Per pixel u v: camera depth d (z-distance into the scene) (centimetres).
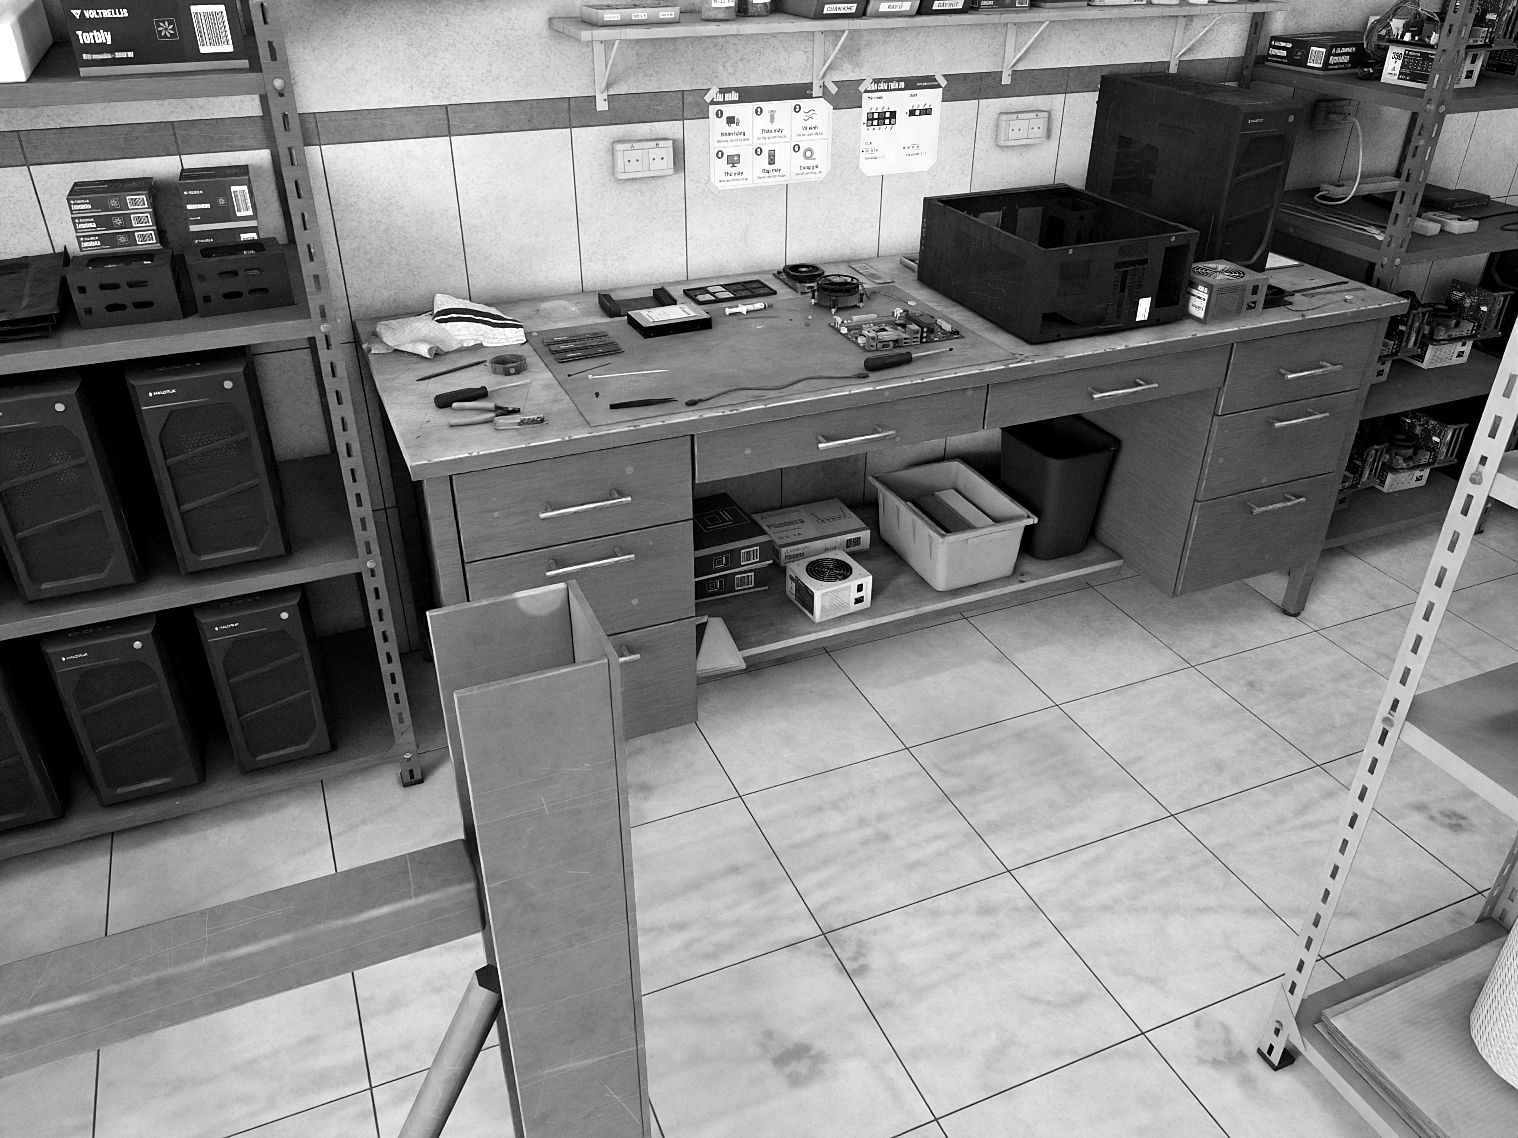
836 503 307.2
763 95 256.4
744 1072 188.0
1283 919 216.5
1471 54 269.5
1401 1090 169.1
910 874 225.4
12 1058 28.3
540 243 252.4
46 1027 28.3
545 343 230.7
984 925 214.6
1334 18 307.9
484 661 31.5
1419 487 343.9
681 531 213.8
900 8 237.3
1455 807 242.8
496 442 192.5
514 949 31.9
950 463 304.4
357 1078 186.5
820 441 214.5
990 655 288.5
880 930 213.4
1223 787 247.6
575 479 199.9
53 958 29.3
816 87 260.1
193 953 29.5
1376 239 285.4
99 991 28.5
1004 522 276.2
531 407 205.1
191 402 192.9
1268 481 273.1
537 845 30.5
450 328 231.0
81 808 224.9
